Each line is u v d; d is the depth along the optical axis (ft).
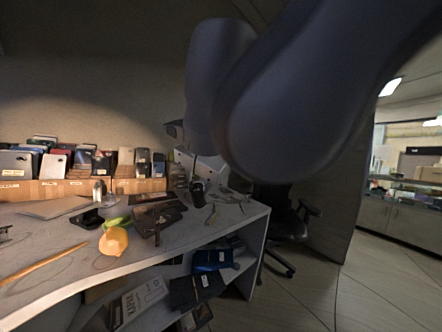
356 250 3.543
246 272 2.191
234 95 0.186
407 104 6.590
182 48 2.523
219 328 1.615
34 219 0.861
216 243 2.287
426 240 3.421
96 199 1.417
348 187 3.112
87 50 1.552
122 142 2.087
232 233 2.430
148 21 2.000
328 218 3.457
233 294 2.230
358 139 2.966
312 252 3.567
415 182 3.637
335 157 0.182
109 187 1.646
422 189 3.981
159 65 2.290
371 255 3.276
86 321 0.906
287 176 0.209
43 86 1.333
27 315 0.439
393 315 1.920
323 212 3.593
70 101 1.533
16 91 1.224
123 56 1.877
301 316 1.805
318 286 2.382
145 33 2.015
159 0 2.035
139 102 2.176
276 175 0.213
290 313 1.860
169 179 2.236
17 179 1.059
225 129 0.211
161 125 2.500
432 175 3.877
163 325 0.953
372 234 4.473
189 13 2.466
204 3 2.648
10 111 1.215
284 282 2.538
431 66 4.422
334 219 3.319
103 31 1.625
